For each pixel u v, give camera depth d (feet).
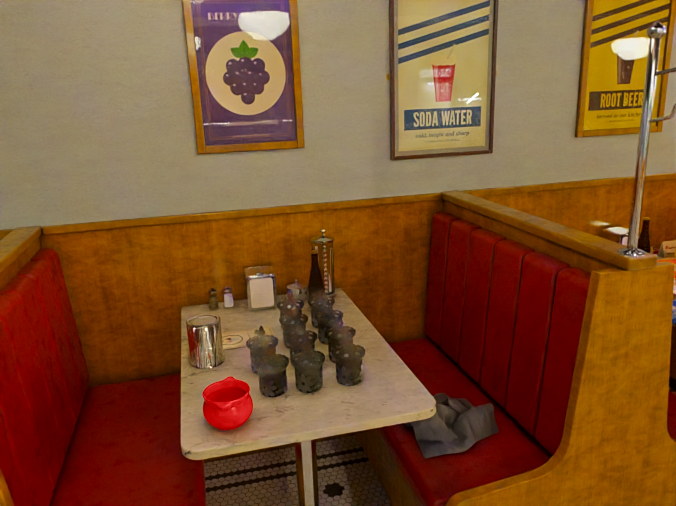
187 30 6.766
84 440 6.330
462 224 7.376
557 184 8.523
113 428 6.540
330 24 7.221
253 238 7.633
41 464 5.171
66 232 6.990
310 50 7.243
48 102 6.665
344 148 7.682
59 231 6.964
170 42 6.820
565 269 5.408
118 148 6.983
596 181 8.678
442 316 8.011
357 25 7.307
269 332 6.657
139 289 7.434
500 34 7.808
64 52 6.573
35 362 5.495
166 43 6.812
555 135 8.419
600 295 4.788
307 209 7.667
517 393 6.182
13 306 5.183
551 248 5.806
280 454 8.454
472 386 7.140
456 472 5.554
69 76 6.649
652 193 9.047
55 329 6.344
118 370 7.645
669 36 8.379
